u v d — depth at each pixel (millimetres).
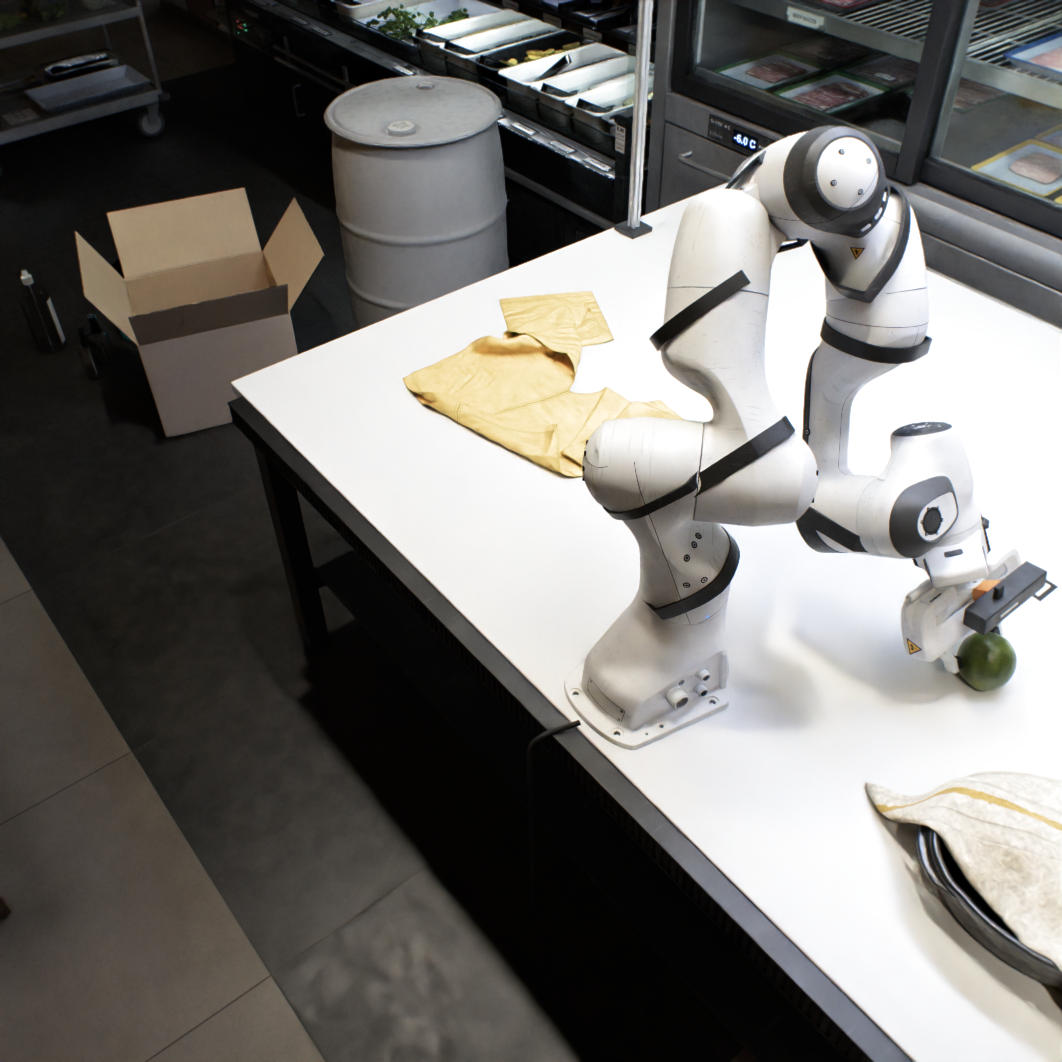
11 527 2648
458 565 1521
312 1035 1718
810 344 1932
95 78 4410
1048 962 1001
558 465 1654
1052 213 2035
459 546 1550
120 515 2676
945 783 1173
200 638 2364
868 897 1134
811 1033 1482
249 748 2142
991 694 1333
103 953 1824
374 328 1994
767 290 1097
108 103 4235
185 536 2614
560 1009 1744
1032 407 1781
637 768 1261
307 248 2830
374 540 1566
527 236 3372
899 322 1120
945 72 2093
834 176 1019
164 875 1934
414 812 2027
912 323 1126
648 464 1104
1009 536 1548
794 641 1405
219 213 3029
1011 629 1414
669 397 1816
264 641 2355
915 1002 1049
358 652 2327
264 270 3108
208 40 5398
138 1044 1709
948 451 1204
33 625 2400
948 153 2335
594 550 1539
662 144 2742
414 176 2652
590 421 1762
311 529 2626
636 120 2100
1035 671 1360
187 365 2791
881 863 1163
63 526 2648
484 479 1662
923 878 1149
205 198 3017
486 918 1865
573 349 1881
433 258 2805
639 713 1274
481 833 1991
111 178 4173
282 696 2239
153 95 4333
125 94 4336
